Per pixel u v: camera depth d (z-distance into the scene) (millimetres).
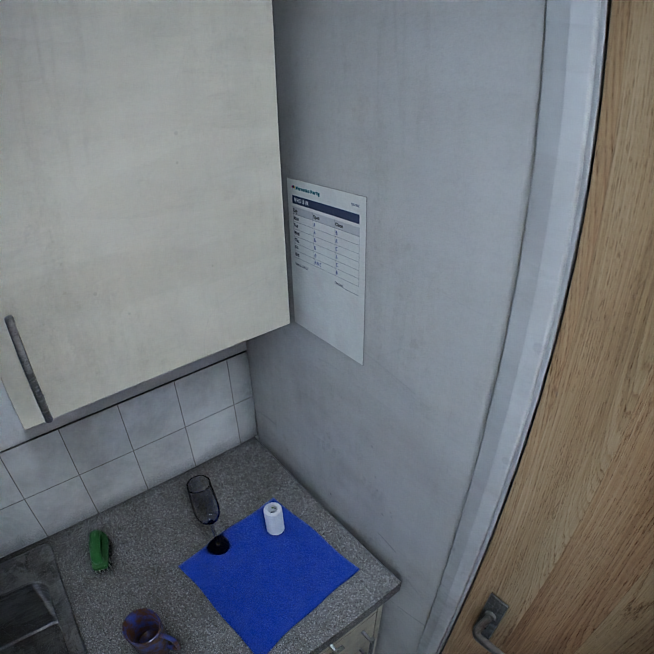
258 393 1245
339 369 867
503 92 423
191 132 597
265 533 1048
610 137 362
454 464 685
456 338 602
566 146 389
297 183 772
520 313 501
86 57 468
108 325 631
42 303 556
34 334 564
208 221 670
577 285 446
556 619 604
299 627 838
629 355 417
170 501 1134
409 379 710
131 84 518
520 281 487
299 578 938
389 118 562
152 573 944
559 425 518
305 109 690
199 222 662
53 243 537
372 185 633
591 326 446
